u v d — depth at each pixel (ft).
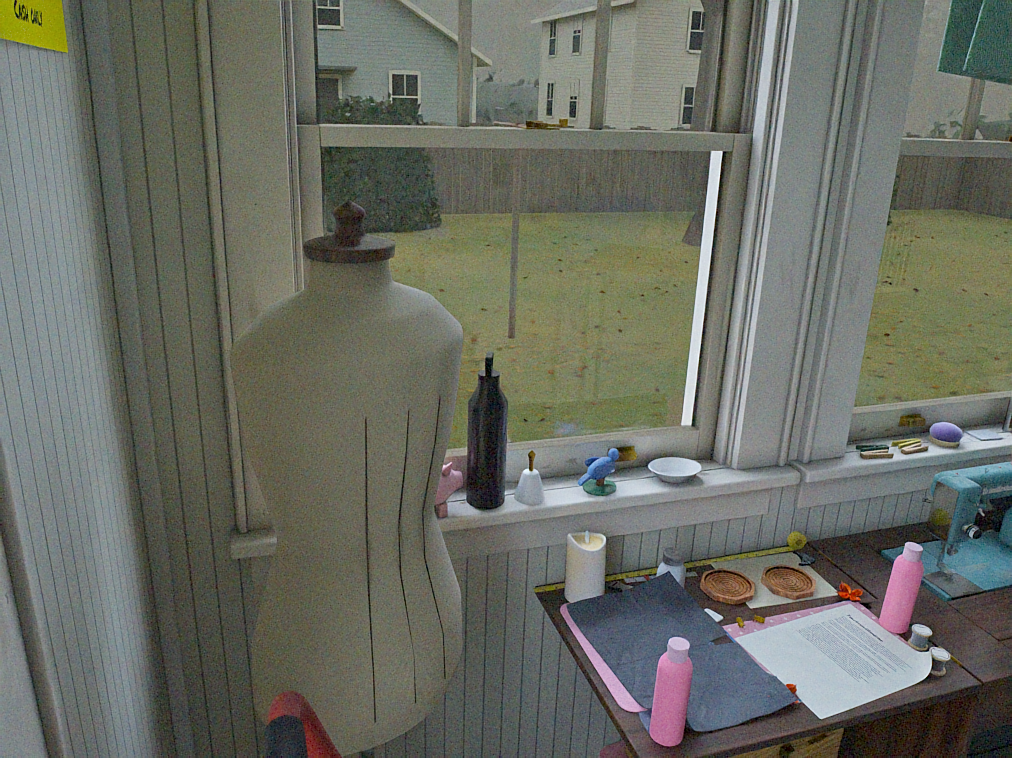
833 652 4.525
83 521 2.853
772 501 5.701
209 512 4.459
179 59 3.707
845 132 4.913
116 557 3.425
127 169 3.788
